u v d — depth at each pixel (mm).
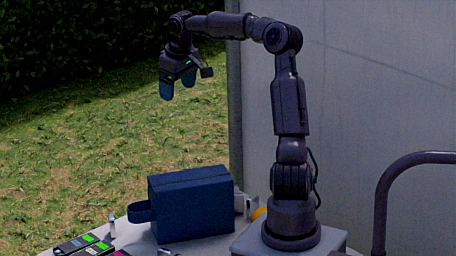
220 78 5277
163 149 4463
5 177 4284
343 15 2336
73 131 4705
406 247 2413
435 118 2214
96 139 4617
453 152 1811
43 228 3876
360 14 2294
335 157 2512
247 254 2013
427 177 2288
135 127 4729
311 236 2009
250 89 2699
